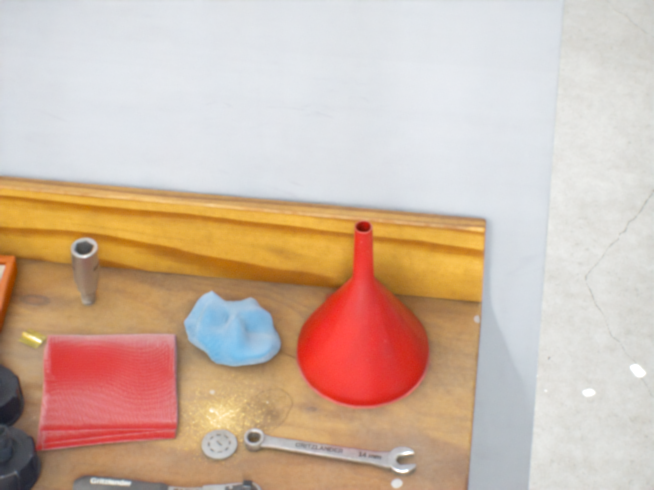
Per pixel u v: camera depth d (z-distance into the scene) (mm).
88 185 2038
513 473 2198
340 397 1913
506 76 1903
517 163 1959
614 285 3487
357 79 1931
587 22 4142
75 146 2031
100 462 1860
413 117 1946
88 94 1991
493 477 2206
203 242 2040
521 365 2107
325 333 1928
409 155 1973
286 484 1835
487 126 1939
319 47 1916
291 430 1890
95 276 2011
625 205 3662
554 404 3255
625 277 3503
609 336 3383
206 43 1934
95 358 1942
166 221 2031
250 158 2005
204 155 2012
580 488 3109
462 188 1986
